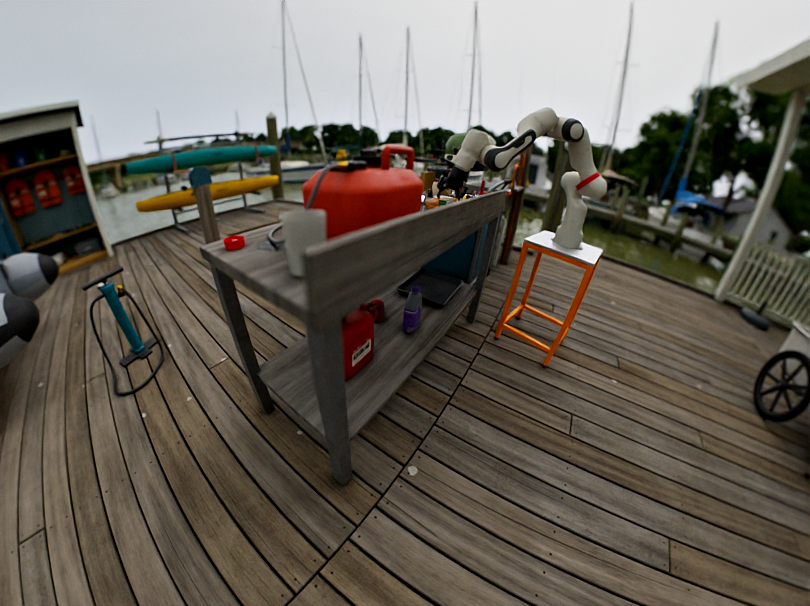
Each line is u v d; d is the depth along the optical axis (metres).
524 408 1.094
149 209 3.328
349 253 0.404
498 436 0.980
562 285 2.250
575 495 0.706
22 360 1.114
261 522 0.683
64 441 0.754
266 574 0.543
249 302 1.912
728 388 0.935
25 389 0.921
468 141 0.923
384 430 1.034
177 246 3.183
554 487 0.757
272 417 1.069
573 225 1.088
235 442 0.942
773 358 0.706
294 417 1.077
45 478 0.584
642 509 0.581
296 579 0.541
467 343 1.530
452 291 1.546
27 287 1.170
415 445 0.969
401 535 0.671
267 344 1.499
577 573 0.476
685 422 0.839
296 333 1.602
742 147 8.796
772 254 1.359
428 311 1.361
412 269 0.607
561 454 0.863
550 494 0.729
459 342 1.538
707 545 0.370
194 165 3.550
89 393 1.020
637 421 0.924
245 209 5.216
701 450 0.686
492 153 0.877
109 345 1.376
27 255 1.187
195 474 0.794
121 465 0.749
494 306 1.904
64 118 1.820
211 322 1.671
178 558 0.527
